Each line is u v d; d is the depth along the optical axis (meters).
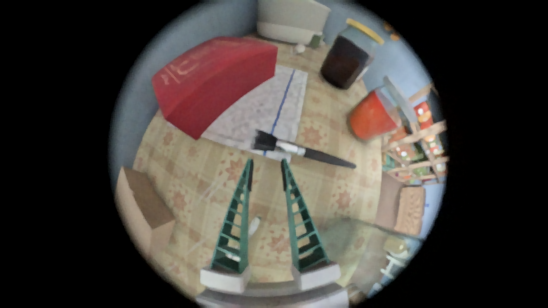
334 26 0.256
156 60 0.072
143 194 0.066
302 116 0.166
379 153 0.176
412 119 0.058
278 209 0.125
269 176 0.135
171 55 0.101
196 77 0.072
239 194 0.079
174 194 0.106
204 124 0.123
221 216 0.112
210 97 0.101
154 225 0.050
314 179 0.141
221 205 0.116
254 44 0.103
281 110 0.159
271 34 0.234
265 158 0.141
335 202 0.135
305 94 0.183
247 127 0.145
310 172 0.143
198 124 0.113
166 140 0.125
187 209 0.104
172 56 0.106
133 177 0.062
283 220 0.121
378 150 0.177
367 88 0.553
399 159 0.626
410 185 1.029
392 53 0.198
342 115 0.183
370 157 0.167
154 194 0.090
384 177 1.111
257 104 0.157
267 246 0.108
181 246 0.081
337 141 0.163
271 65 0.144
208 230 0.102
